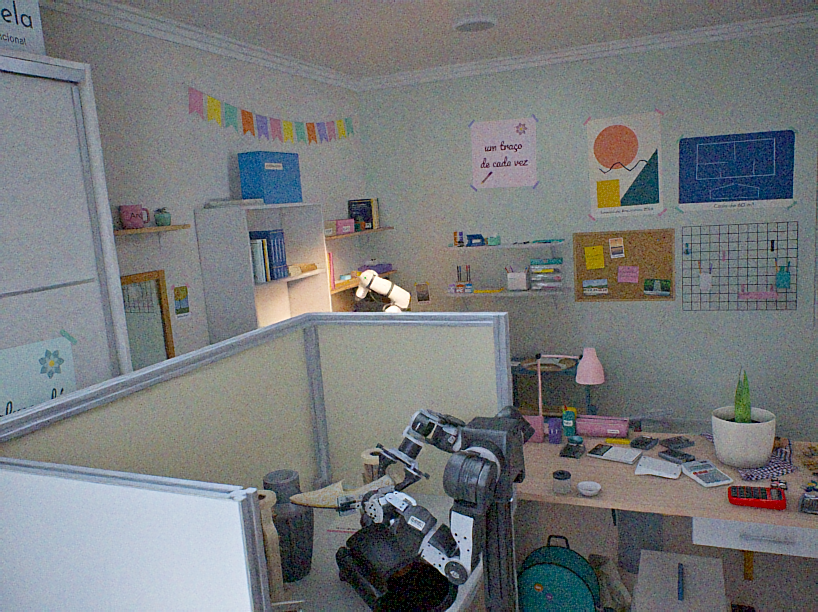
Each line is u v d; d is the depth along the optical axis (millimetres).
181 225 2842
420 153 4535
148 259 2814
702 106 3865
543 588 2484
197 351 1938
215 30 3083
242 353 2150
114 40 2653
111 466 1670
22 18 1764
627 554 3129
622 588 2832
